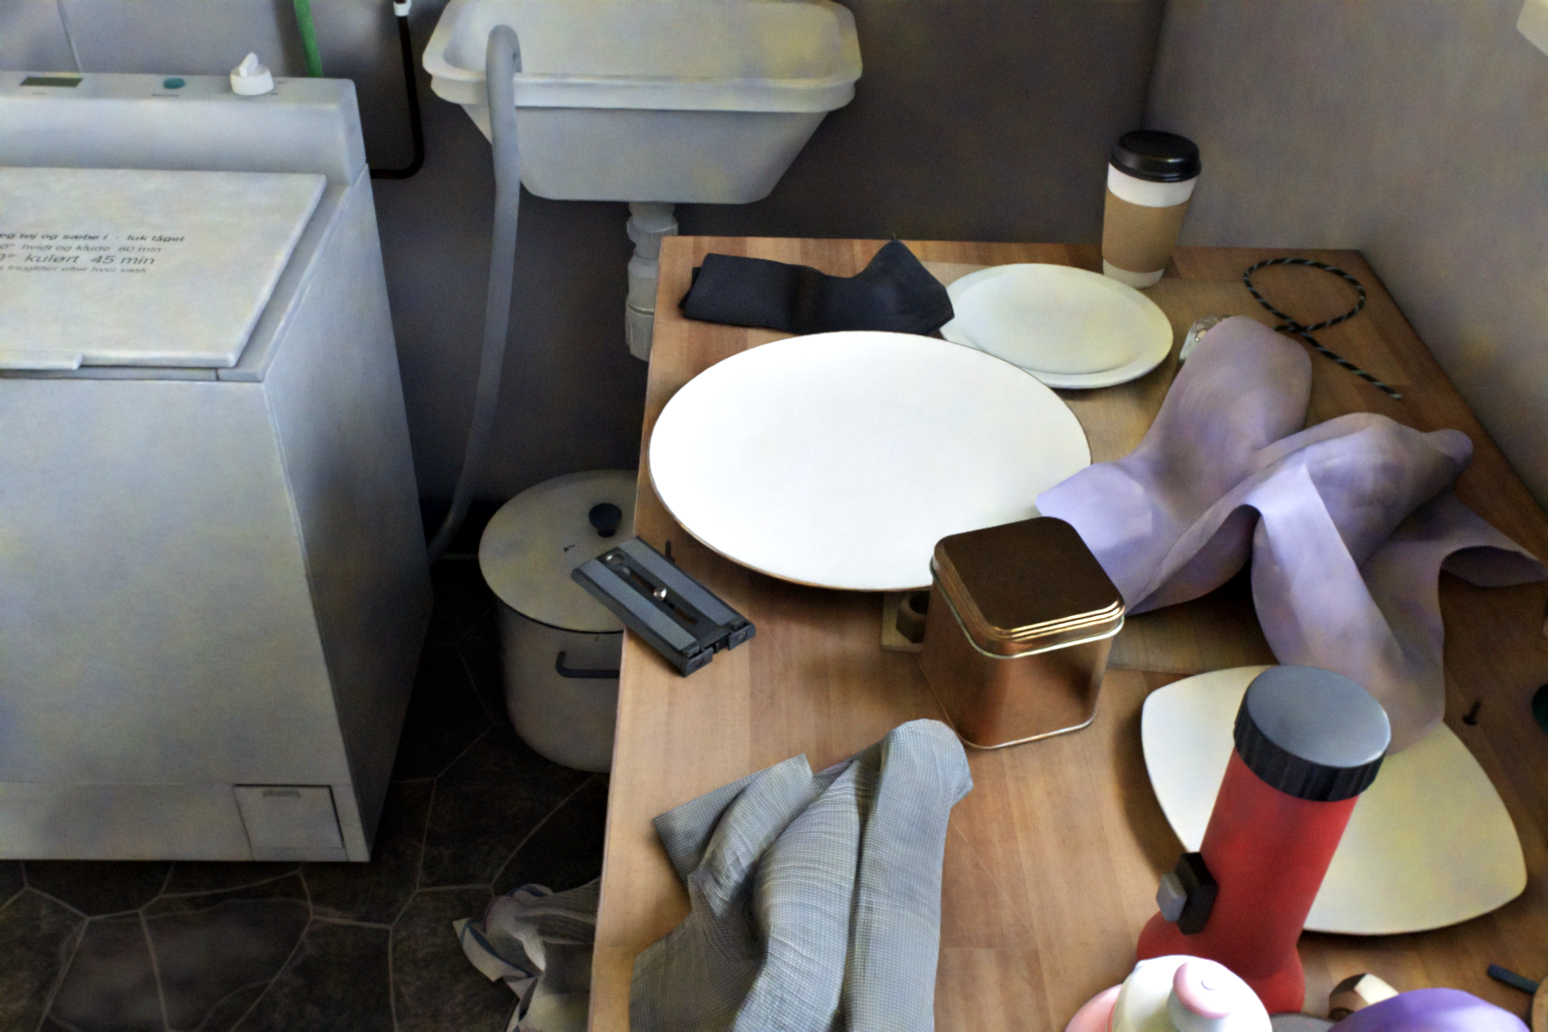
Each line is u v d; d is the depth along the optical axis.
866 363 0.972
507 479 2.113
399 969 1.622
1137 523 0.831
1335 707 0.501
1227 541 0.728
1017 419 0.919
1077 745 0.727
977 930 0.638
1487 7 0.971
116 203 1.476
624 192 1.606
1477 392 0.976
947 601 0.701
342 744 1.574
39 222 1.439
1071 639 0.682
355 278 1.595
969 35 1.714
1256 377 0.890
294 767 1.595
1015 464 0.888
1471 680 0.773
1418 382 1.005
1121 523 0.823
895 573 0.801
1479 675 0.776
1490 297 0.962
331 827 1.657
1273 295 1.096
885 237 1.877
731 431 0.919
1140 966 0.421
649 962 0.614
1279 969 0.561
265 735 1.563
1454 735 0.717
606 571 0.806
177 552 1.402
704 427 0.916
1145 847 0.677
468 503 1.903
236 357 1.271
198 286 1.350
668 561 0.815
